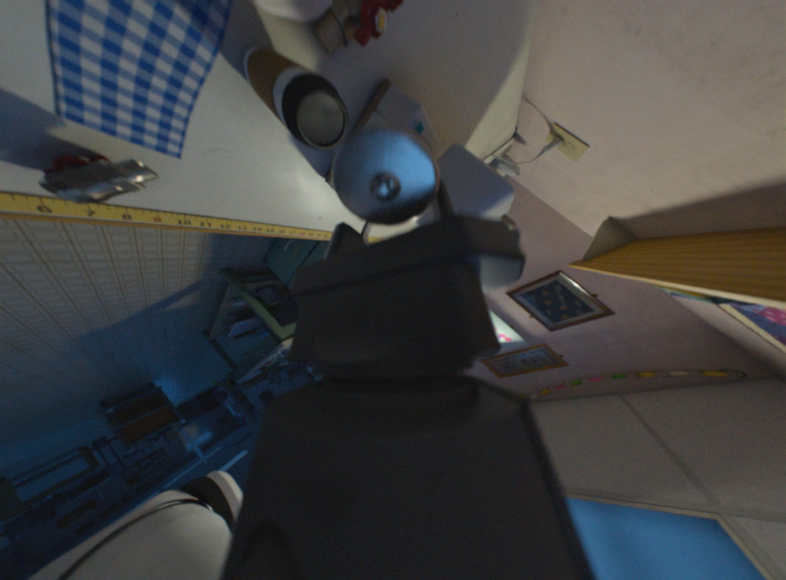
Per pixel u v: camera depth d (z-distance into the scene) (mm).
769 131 233
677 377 866
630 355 918
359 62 220
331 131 191
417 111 239
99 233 748
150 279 1079
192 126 196
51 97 143
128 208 228
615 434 832
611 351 947
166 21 140
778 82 200
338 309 74
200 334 2126
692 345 810
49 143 161
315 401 55
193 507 129
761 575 442
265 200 320
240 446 4353
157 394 2942
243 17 155
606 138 392
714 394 779
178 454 6121
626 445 779
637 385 944
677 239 454
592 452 817
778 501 509
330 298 79
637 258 475
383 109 255
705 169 315
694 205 382
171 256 1015
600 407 968
